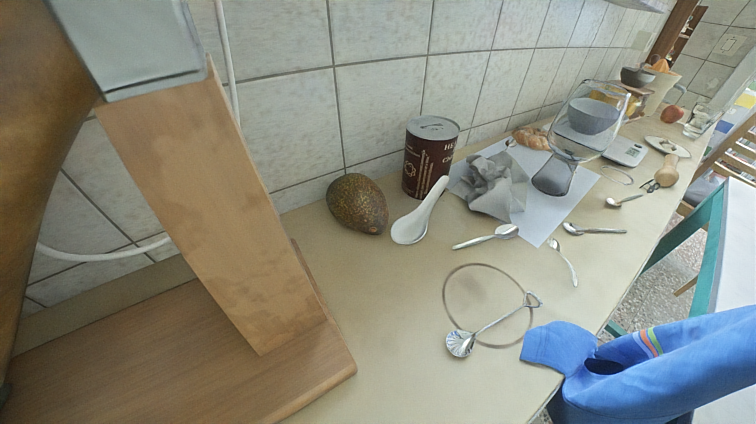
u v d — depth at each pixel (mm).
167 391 165
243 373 179
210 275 112
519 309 247
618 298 251
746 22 714
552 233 327
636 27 641
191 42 60
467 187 398
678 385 117
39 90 54
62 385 157
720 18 765
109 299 246
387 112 353
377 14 259
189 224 91
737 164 803
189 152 76
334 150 344
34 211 73
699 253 1324
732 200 392
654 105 680
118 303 243
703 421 160
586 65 604
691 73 919
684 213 1057
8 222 64
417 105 376
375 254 301
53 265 217
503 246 310
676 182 394
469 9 315
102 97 55
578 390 195
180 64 61
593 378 229
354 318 242
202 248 101
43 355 171
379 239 320
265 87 246
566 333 215
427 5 282
